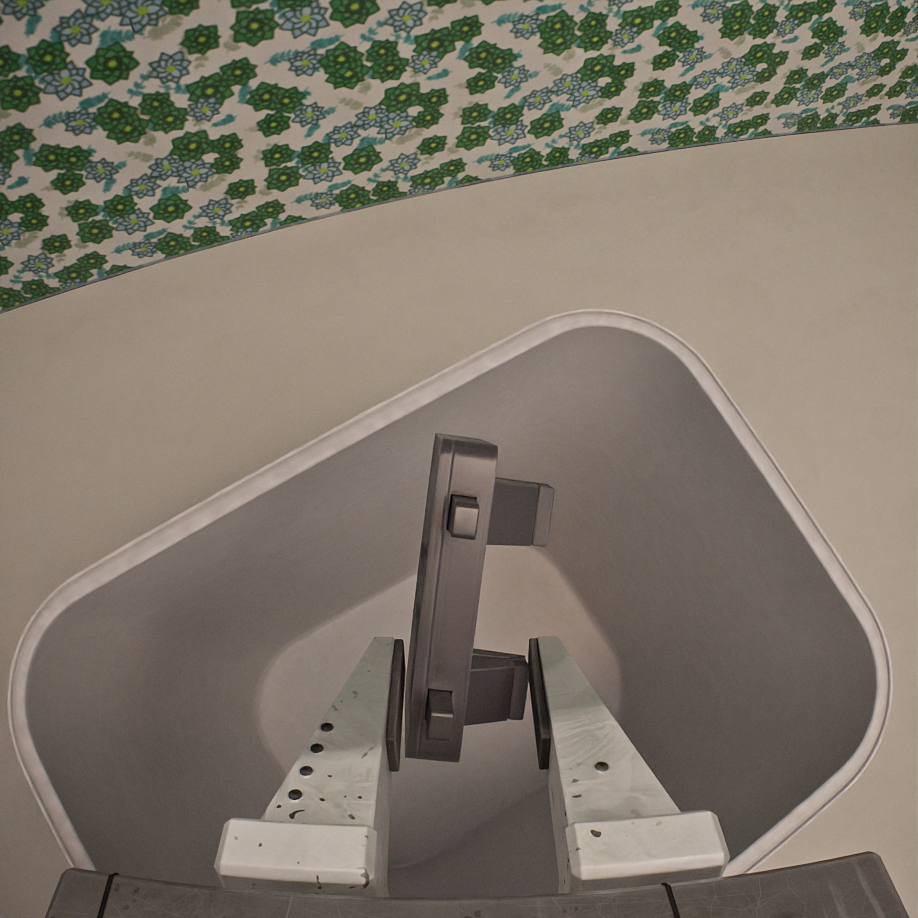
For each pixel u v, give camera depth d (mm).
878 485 631
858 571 600
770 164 740
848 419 648
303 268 612
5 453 513
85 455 526
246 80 455
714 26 564
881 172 769
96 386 546
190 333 576
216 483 539
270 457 553
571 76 574
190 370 565
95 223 514
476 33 495
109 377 551
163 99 437
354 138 554
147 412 547
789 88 679
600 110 628
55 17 341
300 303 601
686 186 709
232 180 541
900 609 594
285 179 566
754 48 606
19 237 485
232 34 414
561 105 605
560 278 648
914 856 520
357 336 599
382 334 603
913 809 534
